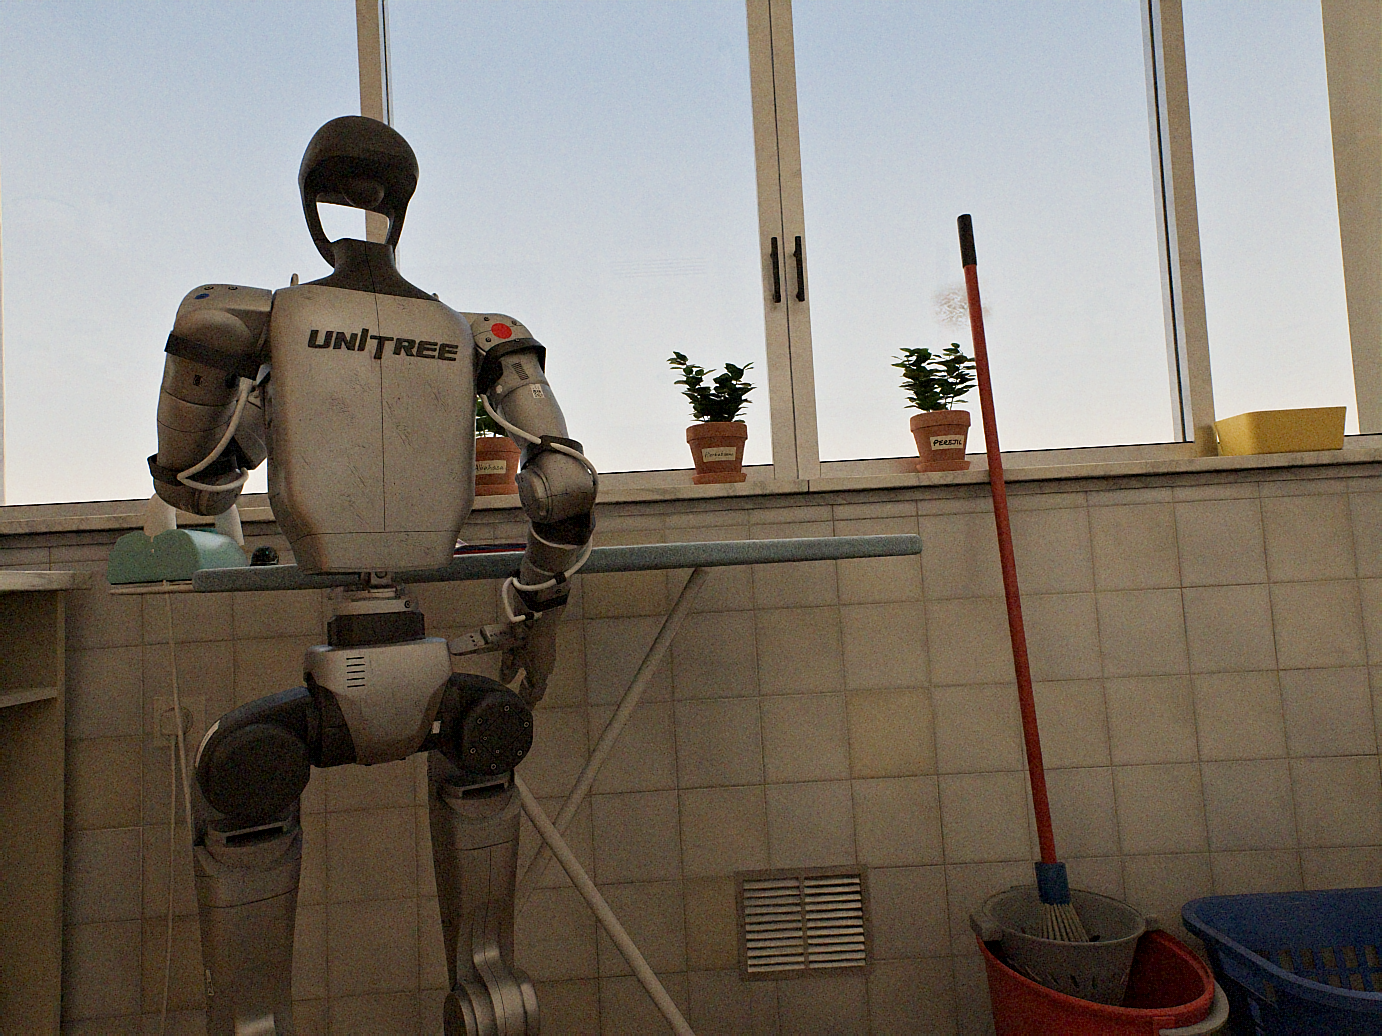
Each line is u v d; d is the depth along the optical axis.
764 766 1.573
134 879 1.545
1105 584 1.604
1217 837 1.576
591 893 1.277
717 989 1.546
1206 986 1.196
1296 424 1.583
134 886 1.544
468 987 0.969
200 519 1.538
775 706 1.580
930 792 1.574
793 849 1.564
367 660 0.896
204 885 0.862
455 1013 0.965
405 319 0.934
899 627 1.593
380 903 1.548
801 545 1.238
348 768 1.563
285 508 0.883
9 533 1.535
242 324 0.877
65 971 1.534
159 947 1.538
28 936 1.471
